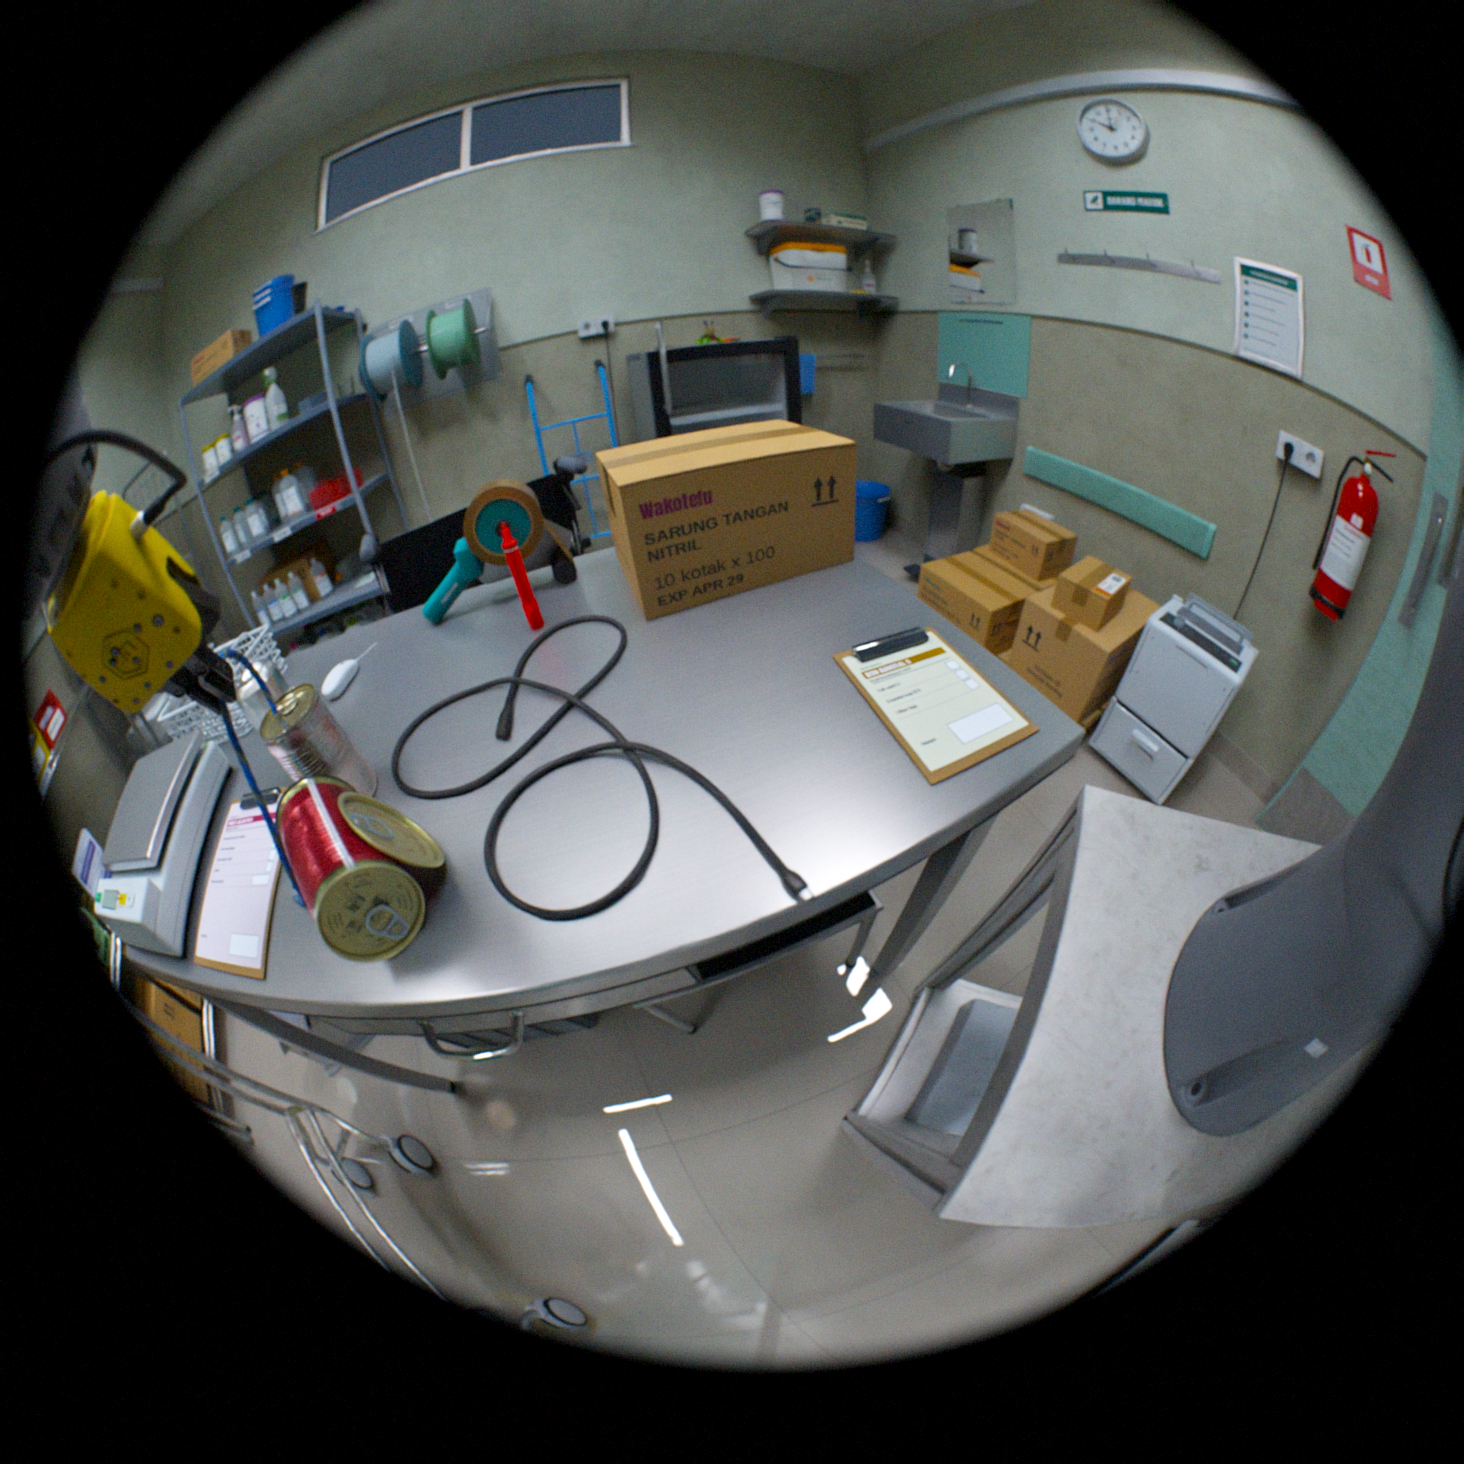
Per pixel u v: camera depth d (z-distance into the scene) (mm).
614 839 289
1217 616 888
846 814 299
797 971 855
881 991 793
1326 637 650
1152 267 814
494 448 1835
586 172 1281
